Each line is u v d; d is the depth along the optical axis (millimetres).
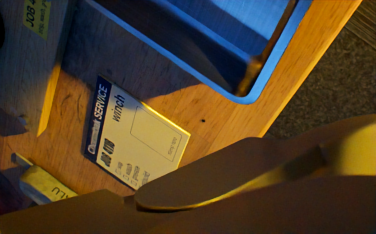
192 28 572
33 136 845
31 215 89
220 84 552
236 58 566
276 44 492
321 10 501
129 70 660
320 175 100
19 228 85
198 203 86
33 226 85
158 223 81
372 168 110
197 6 560
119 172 781
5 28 696
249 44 556
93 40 661
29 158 889
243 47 562
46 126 807
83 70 700
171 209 86
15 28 686
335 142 104
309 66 540
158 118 678
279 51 495
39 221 87
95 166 807
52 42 665
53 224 85
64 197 866
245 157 101
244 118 616
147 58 635
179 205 86
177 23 573
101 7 567
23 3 653
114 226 82
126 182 787
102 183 823
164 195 90
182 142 682
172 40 563
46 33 661
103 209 88
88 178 834
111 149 760
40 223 86
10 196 1005
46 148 845
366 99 1813
